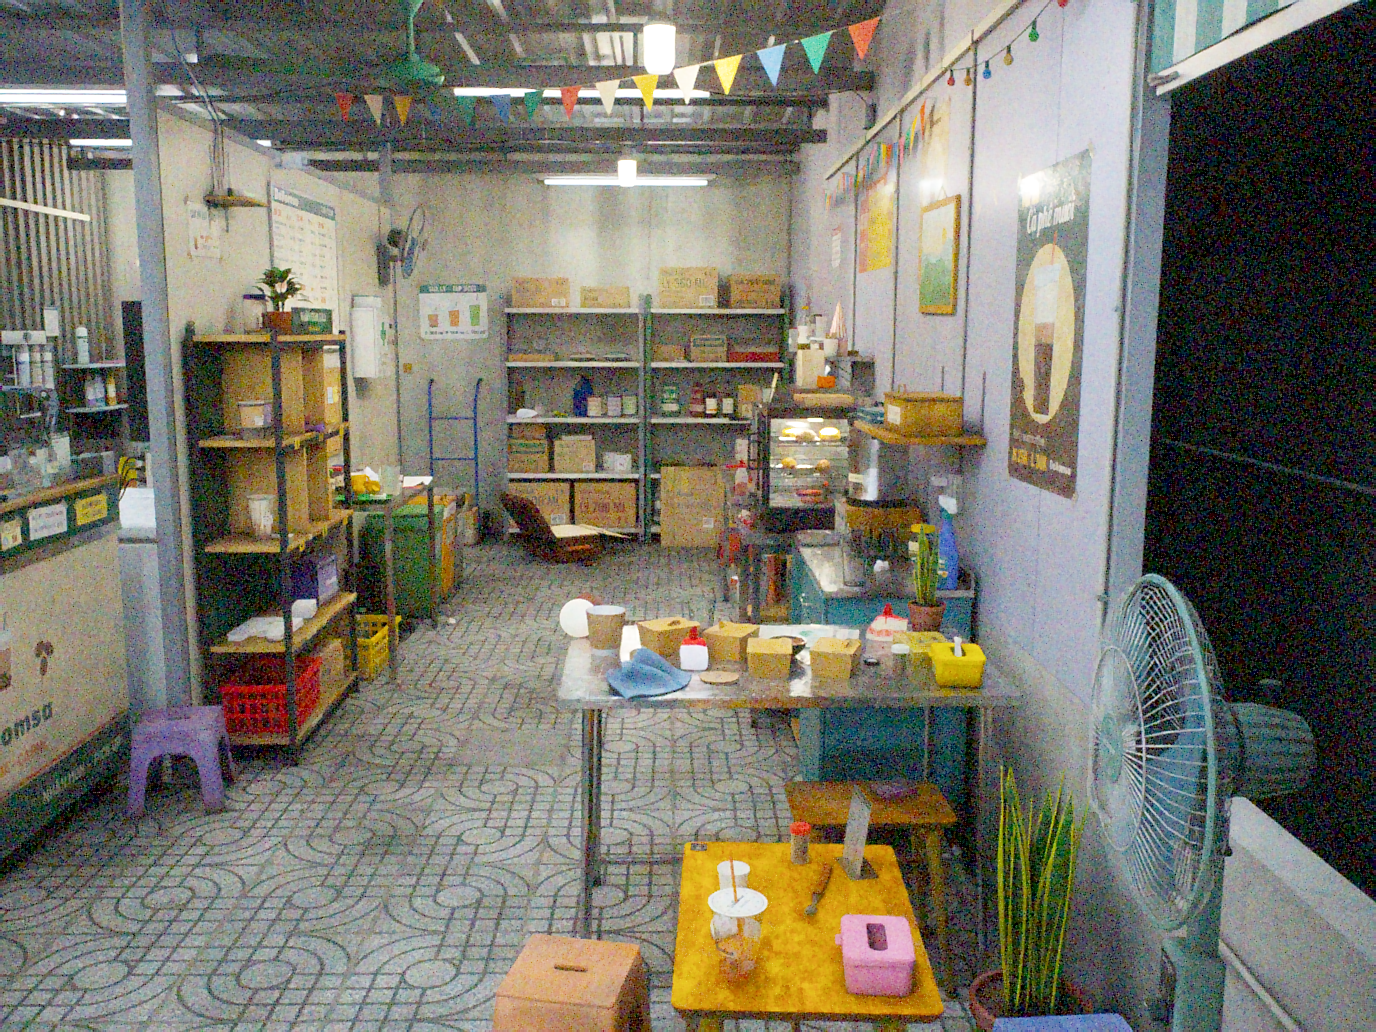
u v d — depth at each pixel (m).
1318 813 3.341
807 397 4.534
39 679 3.497
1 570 3.274
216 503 4.318
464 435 9.011
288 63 3.644
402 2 3.776
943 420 3.457
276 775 4.196
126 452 8.990
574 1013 2.289
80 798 3.821
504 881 3.398
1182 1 2.181
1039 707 2.963
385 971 2.920
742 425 9.033
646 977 2.898
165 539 4.012
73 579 3.698
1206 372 4.035
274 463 4.414
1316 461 3.353
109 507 3.915
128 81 3.790
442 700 5.050
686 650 2.898
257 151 4.826
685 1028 2.512
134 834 3.704
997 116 3.344
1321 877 1.805
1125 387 2.424
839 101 6.370
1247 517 3.750
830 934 2.109
